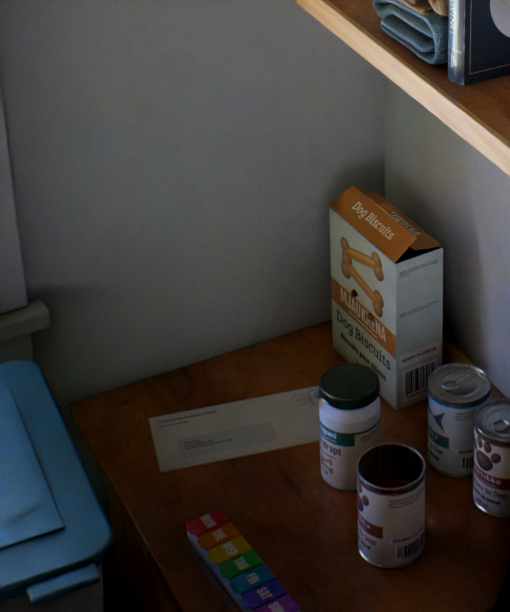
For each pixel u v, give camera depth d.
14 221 1.816
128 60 1.826
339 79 1.986
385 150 2.063
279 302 2.077
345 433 1.779
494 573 1.700
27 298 1.883
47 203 1.846
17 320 1.848
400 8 1.554
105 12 1.787
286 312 2.090
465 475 1.837
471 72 1.465
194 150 1.919
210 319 2.031
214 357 2.052
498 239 1.831
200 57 1.872
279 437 1.903
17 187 1.819
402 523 1.681
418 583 1.687
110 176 1.874
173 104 1.879
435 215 1.969
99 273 1.920
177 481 1.834
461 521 1.773
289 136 1.981
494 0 1.446
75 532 1.494
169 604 1.850
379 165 2.072
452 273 1.961
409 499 1.672
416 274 1.882
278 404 1.961
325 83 1.977
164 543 1.743
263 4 1.887
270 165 1.984
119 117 1.849
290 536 1.751
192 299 2.005
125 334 1.974
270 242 2.031
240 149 1.952
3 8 1.725
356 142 2.038
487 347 1.918
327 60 1.965
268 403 1.962
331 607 1.656
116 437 1.906
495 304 1.873
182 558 1.722
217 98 1.906
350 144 2.034
